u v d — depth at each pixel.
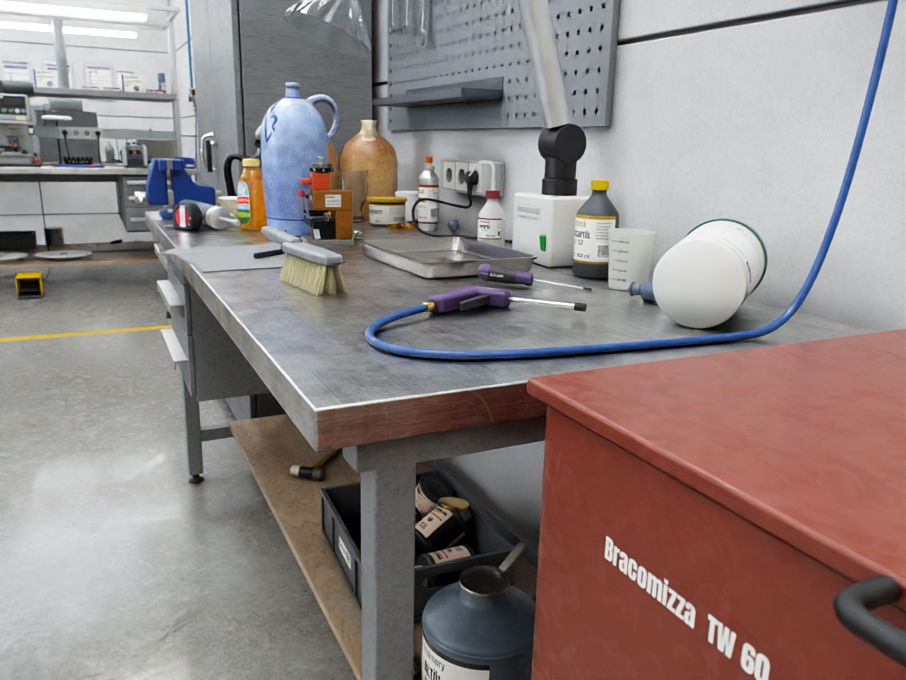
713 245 0.907
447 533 1.595
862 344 0.739
